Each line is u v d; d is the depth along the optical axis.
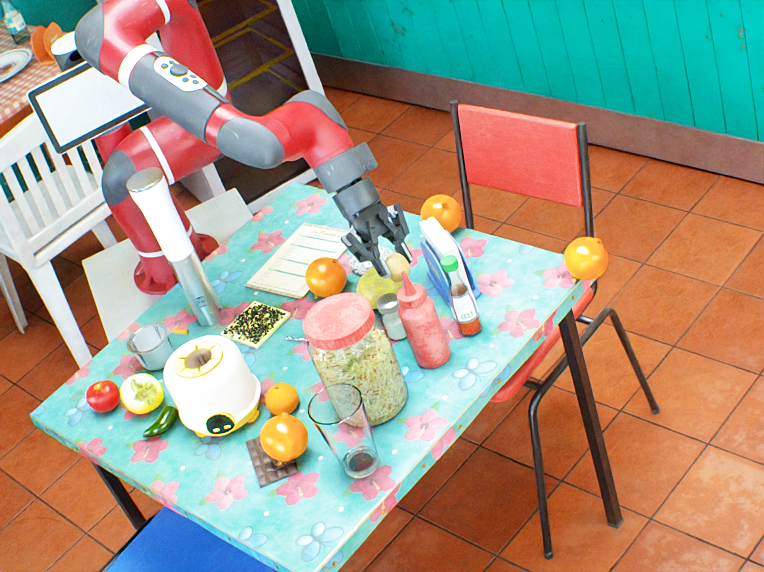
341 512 1.895
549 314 2.124
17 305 3.871
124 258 2.824
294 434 1.964
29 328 3.915
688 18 3.217
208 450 2.093
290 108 2.024
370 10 4.138
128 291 2.711
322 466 1.986
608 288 3.272
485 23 3.790
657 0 3.250
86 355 3.578
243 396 2.078
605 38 3.481
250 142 1.967
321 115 2.043
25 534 3.147
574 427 2.913
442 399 2.031
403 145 4.137
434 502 2.852
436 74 4.126
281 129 1.984
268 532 1.903
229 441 2.096
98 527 3.095
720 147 3.437
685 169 3.589
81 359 3.569
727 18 3.123
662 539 2.576
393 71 4.267
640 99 3.547
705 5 3.146
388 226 2.103
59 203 3.397
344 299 1.979
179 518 2.382
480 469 2.894
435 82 4.147
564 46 3.620
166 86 2.020
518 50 3.771
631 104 3.586
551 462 2.846
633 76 3.505
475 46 3.895
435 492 2.876
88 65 2.392
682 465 2.722
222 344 2.090
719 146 3.437
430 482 2.906
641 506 2.665
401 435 1.992
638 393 2.938
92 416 2.255
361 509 1.888
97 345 3.731
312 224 2.542
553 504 2.744
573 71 3.664
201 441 2.116
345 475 1.956
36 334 3.876
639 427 2.851
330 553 1.834
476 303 2.201
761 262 3.175
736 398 2.830
